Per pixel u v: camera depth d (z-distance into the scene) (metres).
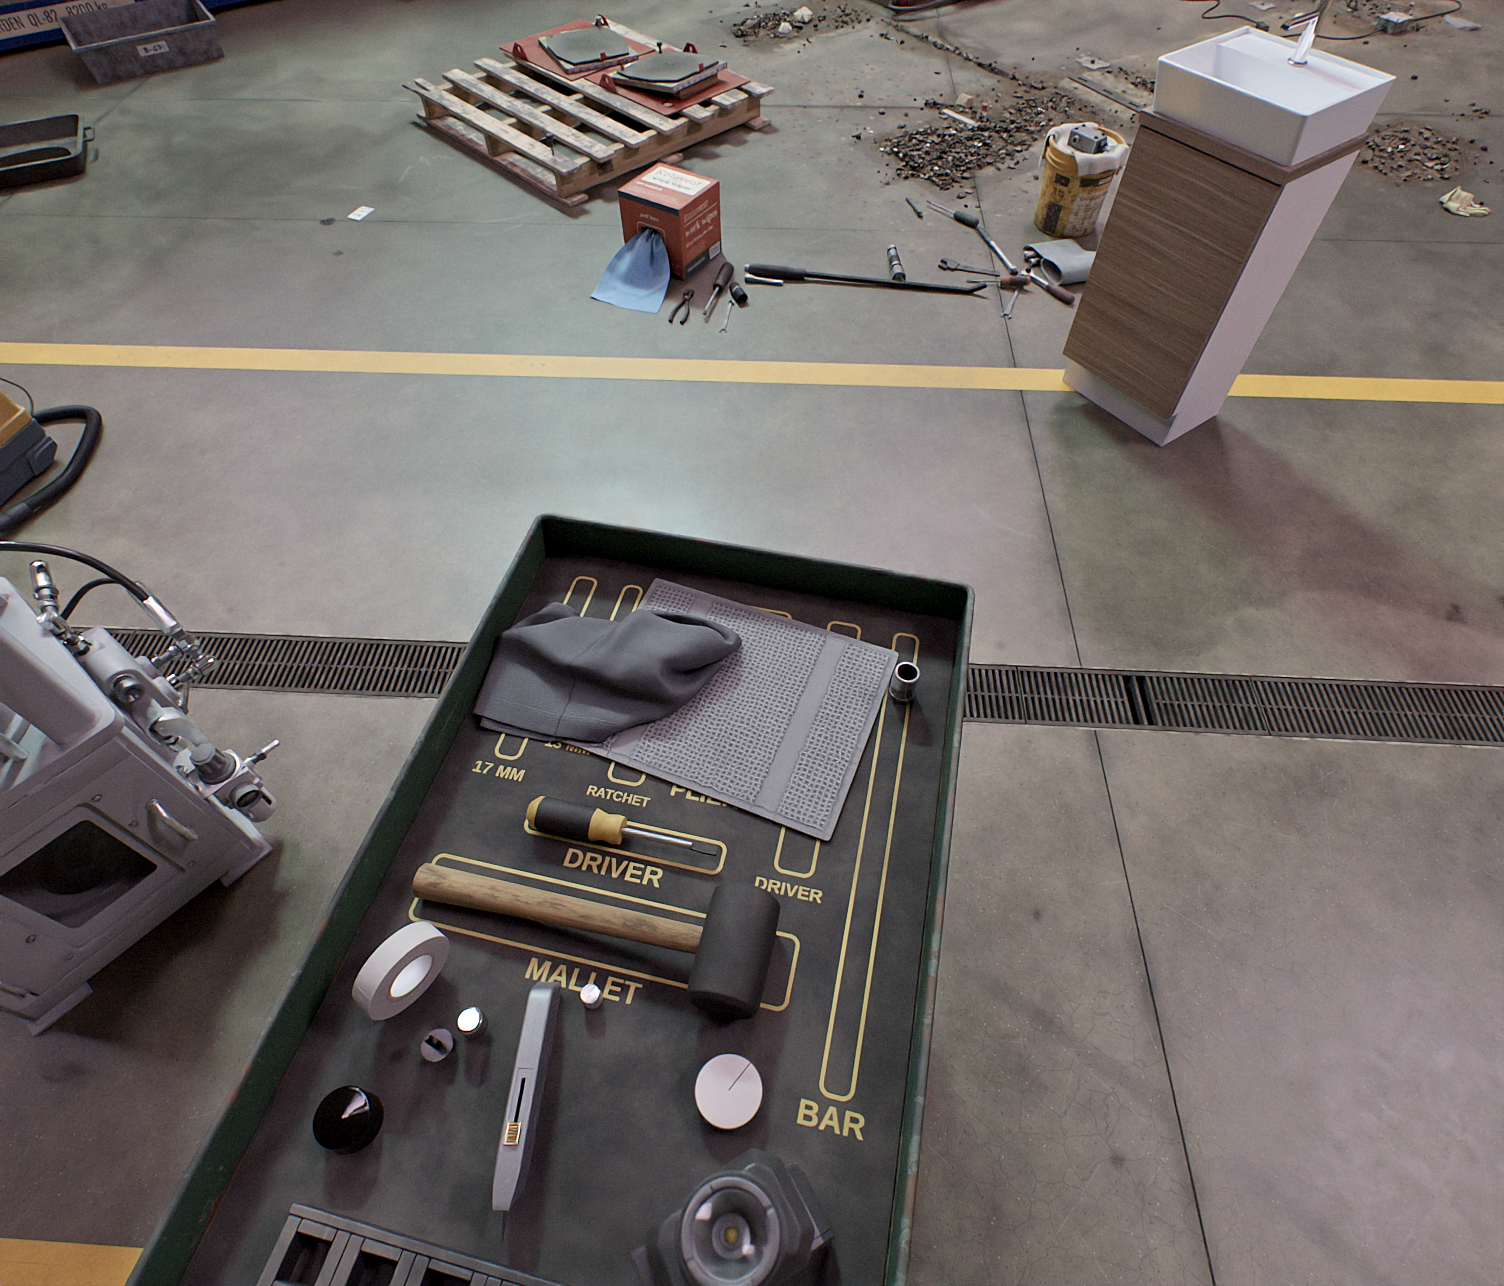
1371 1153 1.313
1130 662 1.868
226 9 4.389
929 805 0.764
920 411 2.388
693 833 0.752
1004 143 3.347
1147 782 1.694
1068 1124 1.343
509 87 3.663
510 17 4.264
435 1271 0.562
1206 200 1.833
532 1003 0.637
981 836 1.632
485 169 3.294
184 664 1.916
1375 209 3.019
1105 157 2.691
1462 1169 1.299
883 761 0.791
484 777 0.788
